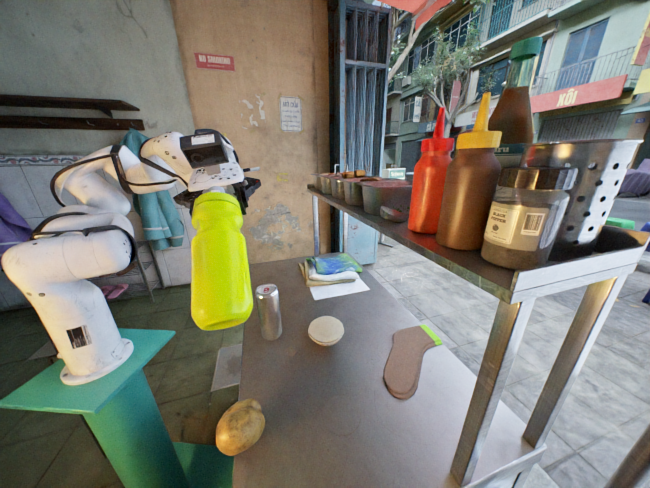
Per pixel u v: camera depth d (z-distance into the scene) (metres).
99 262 0.451
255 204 2.268
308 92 2.085
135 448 0.581
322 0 1.895
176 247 2.182
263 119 2.049
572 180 0.205
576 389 1.196
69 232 0.456
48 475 0.902
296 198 2.370
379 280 2.327
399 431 0.388
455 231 0.287
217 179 0.410
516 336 0.229
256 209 2.286
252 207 2.269
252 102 1.982
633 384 1.219
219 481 0.866
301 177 2.315
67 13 1.514
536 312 1.801
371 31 1.965
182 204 0.397
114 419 0.534
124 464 0.580
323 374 0.494
